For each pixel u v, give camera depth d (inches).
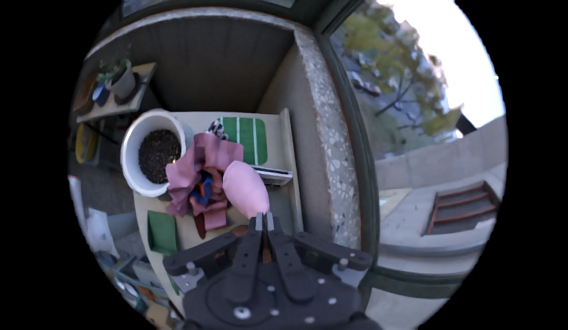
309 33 14.12
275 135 17.05
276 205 14.87
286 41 15.95
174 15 6.39
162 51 10.73
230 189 9.04
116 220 6.78
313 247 2.91
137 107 9.81
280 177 12.95
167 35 8.81
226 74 20.58
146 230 7.34
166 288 5.17
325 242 3.06
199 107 28.35
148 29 5.87
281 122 17.17
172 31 8.71
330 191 9.02
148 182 8.58
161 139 10.46
